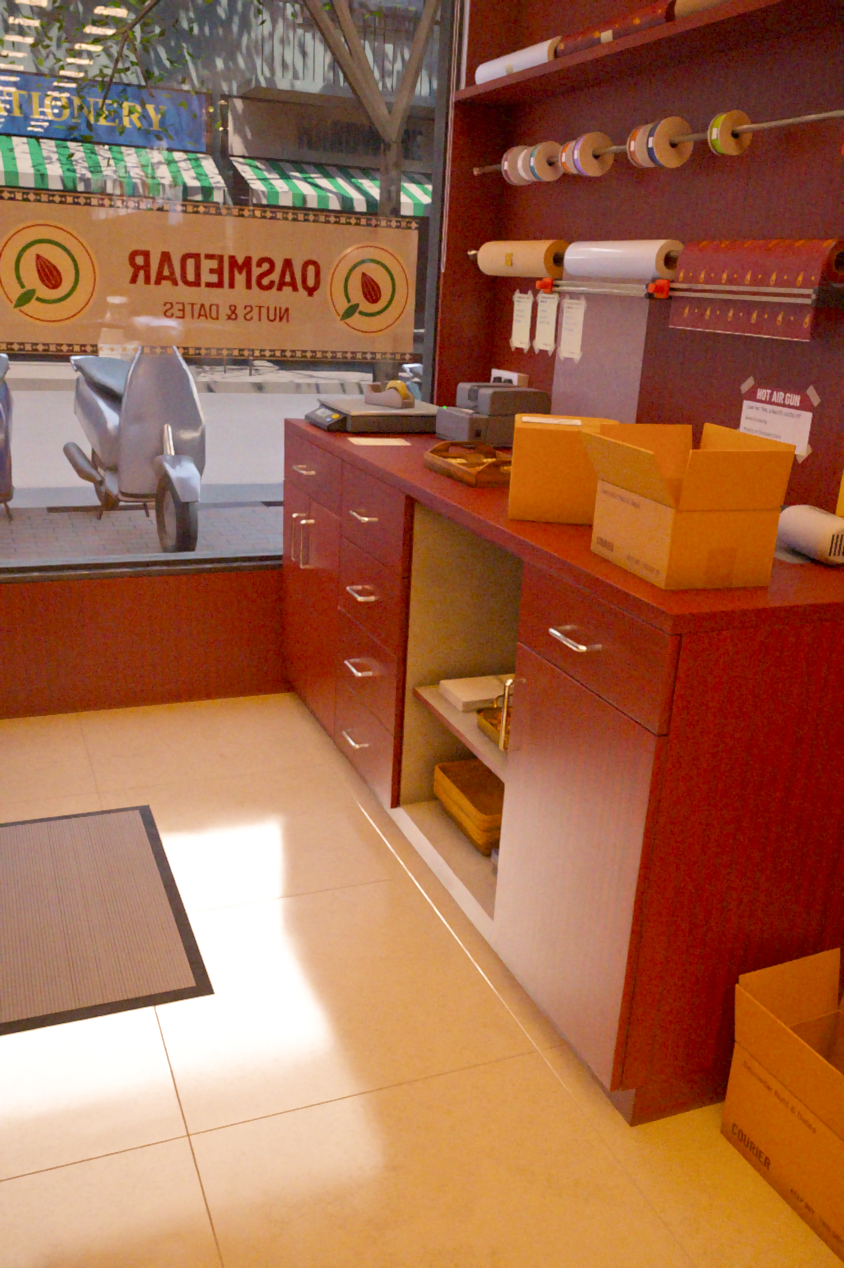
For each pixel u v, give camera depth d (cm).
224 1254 149.8
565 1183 164.8
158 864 245.5
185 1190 159.8
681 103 241.9
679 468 180.1
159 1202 157.6
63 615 315.7
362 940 222.3
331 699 297.3
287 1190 160.8
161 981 205.3
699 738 155.5
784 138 213.0
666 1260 152.7
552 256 277.4
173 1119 173.0
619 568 169.1
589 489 196.4
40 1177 160.7
